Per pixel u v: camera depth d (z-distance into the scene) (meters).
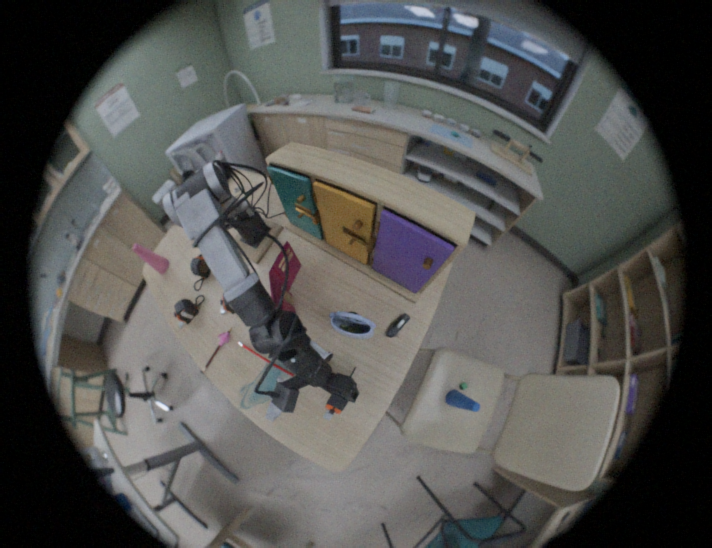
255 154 1.553
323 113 1.048
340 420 0.373
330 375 0.311
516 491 0.515
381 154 1.203
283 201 0.476
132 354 0.947
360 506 0.646
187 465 0.617
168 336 1.083
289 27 0.641
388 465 0.802
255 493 0.631
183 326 0.449
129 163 0.801
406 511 0.607
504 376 0.656
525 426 0.390
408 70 0.924
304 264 0.542
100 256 0.642
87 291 0.534
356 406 0.389
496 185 1.071
